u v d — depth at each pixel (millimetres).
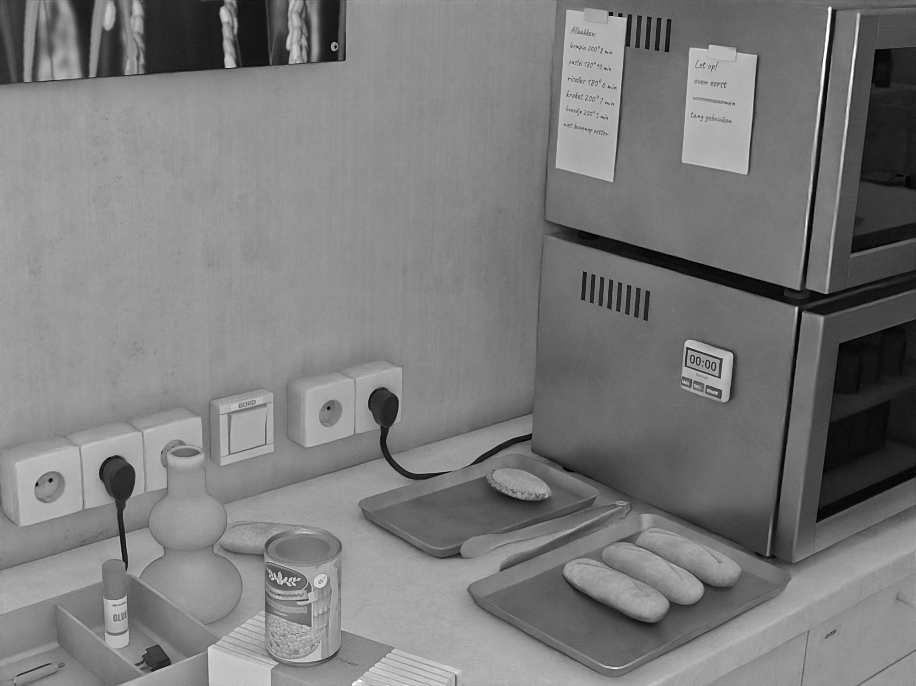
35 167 1564
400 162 1921
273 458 1905
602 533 1782
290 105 1775
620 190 1803
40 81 1519
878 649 1868
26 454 1617
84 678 1437
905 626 1906
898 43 1563
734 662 1574
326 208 1856
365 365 1961
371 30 1829
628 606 1589
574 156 1851
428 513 1854
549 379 1969
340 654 1345
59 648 1491
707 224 1706
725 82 1644
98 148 1611
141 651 1492
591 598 1646
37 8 1494
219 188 1736
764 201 1635
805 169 1584
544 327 1957
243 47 1679
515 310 2151
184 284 1738
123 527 1695
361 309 1942
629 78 1757
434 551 1727
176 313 1741
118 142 1626
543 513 1827
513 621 1572
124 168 1640
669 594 1625
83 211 1619
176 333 1748
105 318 1675
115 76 1577
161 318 1728
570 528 1832
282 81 1757
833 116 1546
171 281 1724
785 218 1617
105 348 1685
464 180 2010
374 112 1868
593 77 1801
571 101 1837
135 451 1699
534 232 2135
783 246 1626
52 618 1487
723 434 1747
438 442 2100
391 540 1780
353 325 1940
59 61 1526
